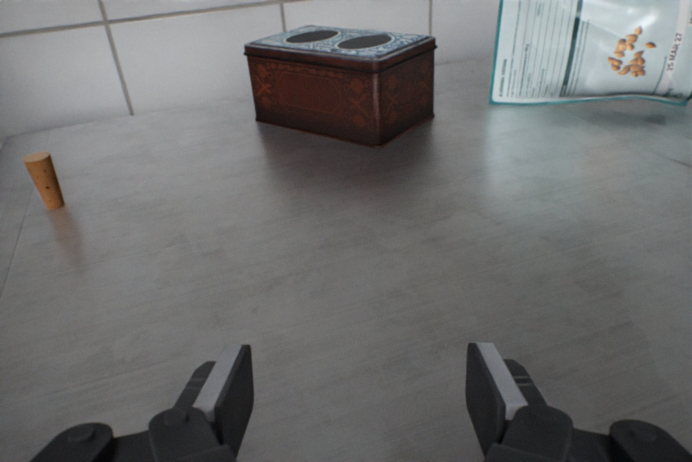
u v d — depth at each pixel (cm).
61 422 25.9
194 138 56.9
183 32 64.3
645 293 31.2
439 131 54.3
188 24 64.0
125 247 39.1
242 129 58.2
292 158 50.8
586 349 27.8
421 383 26.6
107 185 48.3
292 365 28.1
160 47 64.2
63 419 26.0
